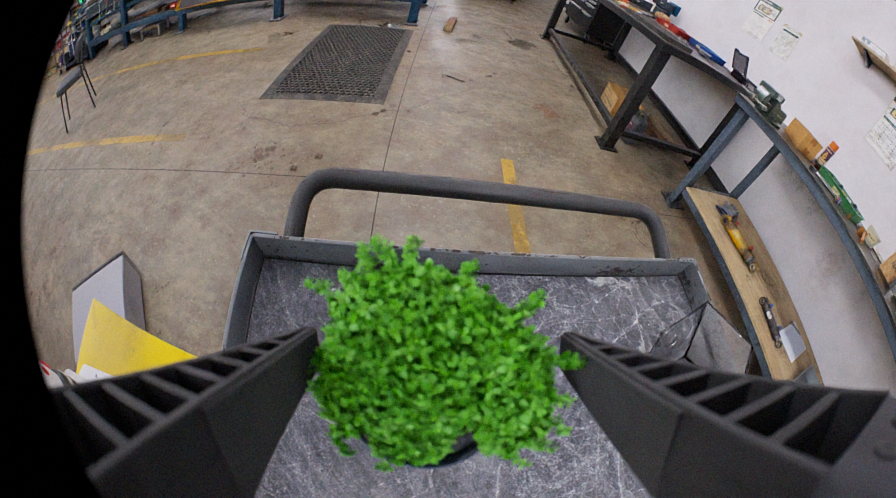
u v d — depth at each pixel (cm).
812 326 158.5
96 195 51.2
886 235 112.8
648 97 345.4
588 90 253.4
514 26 358.1
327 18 238.2
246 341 18.3
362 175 28.6
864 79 117.6
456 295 8.3
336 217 120.2
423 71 215.0
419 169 153.2
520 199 34.7
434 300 8.2
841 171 145.8
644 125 231.2
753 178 206.2
